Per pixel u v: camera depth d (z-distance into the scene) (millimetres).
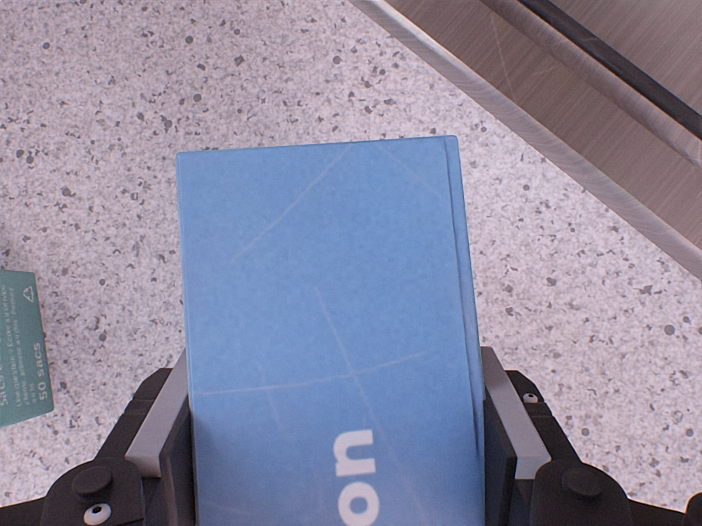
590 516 68
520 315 185
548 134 182
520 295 185
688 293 181
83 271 197
